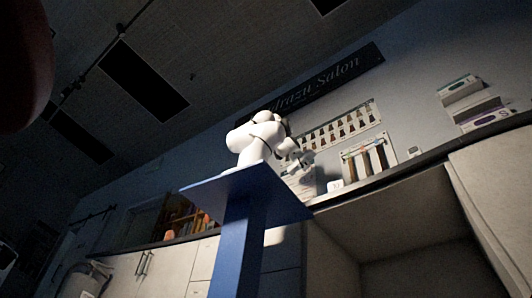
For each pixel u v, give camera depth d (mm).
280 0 2544
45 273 4301
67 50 3530
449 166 681
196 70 3260
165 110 3738
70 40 3419
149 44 3195
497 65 1233
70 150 4915
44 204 5372
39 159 5461
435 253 939
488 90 1196
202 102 3522
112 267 1718
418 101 1556
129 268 1574
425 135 1371
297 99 2638
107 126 4239
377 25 2403
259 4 2622
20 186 5183
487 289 757
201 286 1092
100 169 5030
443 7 1837
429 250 965
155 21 3001
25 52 277
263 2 2599
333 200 944
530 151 534
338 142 1908
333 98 2286
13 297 3739
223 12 2762
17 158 5407
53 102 4211
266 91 3201
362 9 2363
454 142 683
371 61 2149
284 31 2722
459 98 1298
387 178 820
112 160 4752
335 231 1032
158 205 3464
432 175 742
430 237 936
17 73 292
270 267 932
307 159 1599
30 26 272
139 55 3305
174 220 2528
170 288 1209
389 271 1038
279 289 835
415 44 1874
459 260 861
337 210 946
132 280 1460
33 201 5234
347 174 1648
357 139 1793
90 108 4090
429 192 788
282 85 3097
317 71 2752
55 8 3173
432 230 906
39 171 5638
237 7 2695
